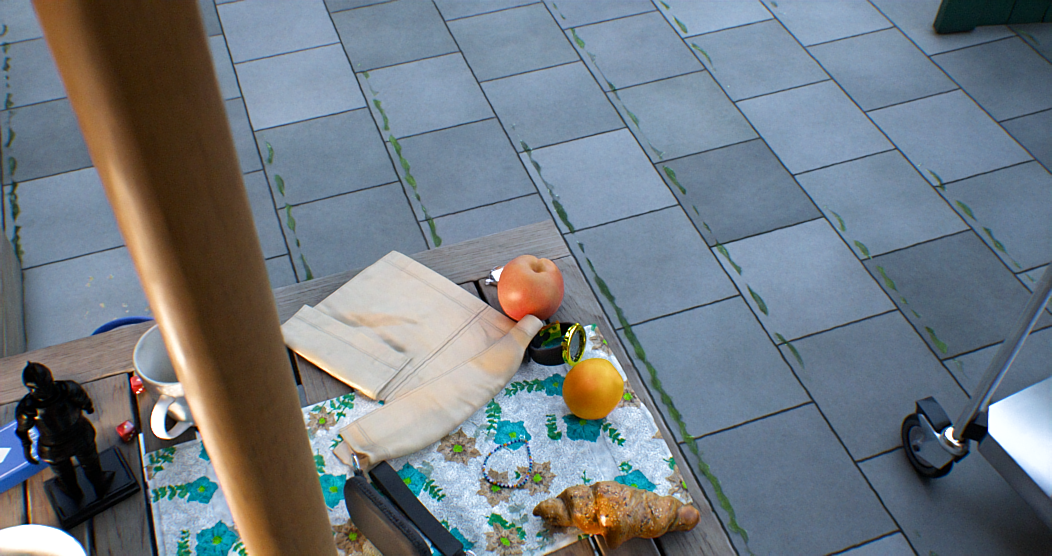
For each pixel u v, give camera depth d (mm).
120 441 1135
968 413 1757
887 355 2144
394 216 2416
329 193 2468
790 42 2885
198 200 287
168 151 272
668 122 2649
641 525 1025
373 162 2543
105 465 1094
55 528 992
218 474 399
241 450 376
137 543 1052
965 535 1868
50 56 2832
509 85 2751
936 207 2441
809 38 2898
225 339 330
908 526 1880
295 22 2944
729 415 2042
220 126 283
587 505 1034
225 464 385
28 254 2332
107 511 1077
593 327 1239
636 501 1032
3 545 997
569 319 1252
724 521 1886
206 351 332
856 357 2140
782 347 2157
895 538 1863
